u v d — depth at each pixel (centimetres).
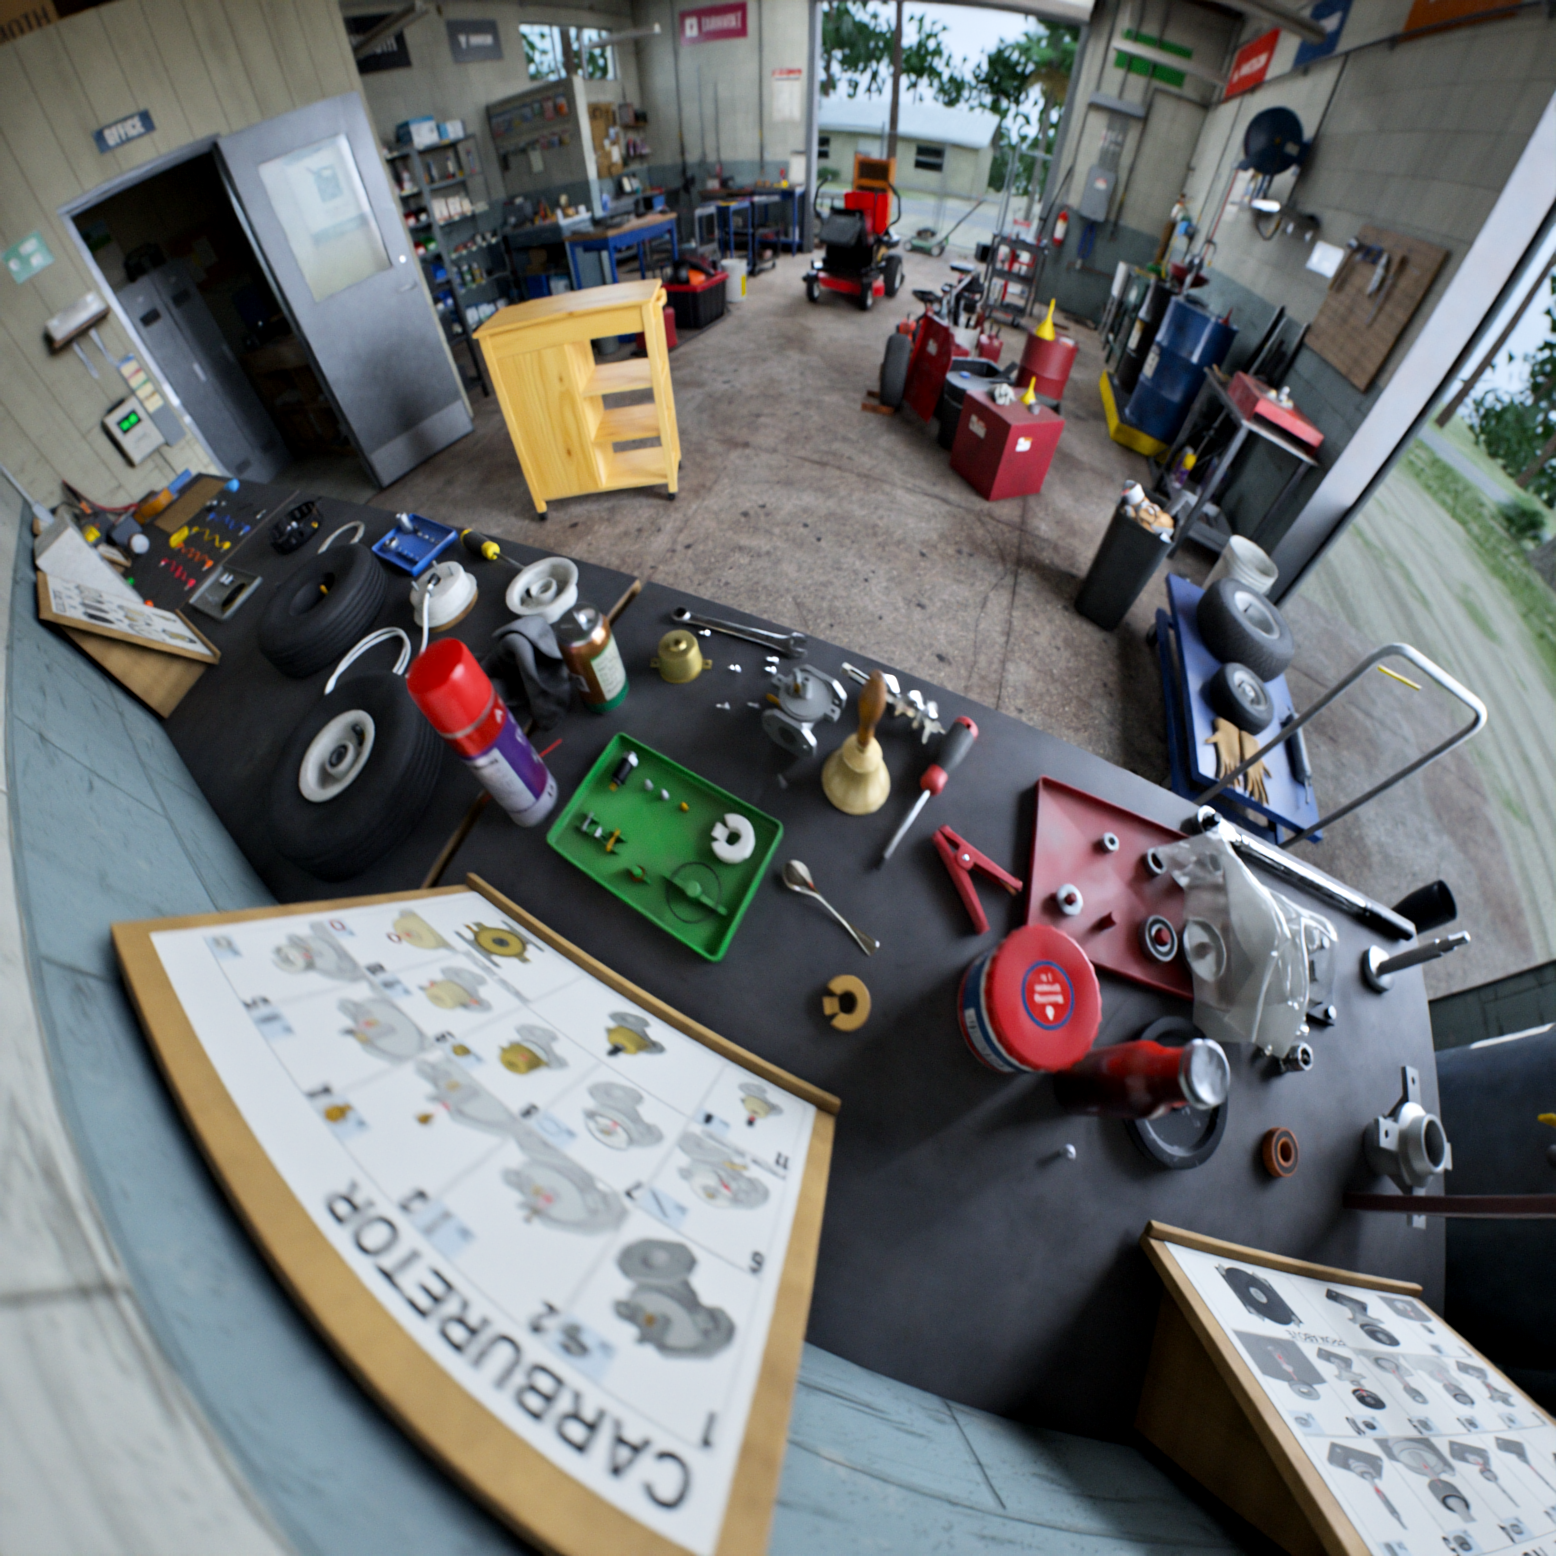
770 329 387.3
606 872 48.8
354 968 26.2
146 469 128.2
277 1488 5.2
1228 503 235.3
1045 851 50.7
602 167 503.3
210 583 79.0
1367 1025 39.2
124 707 46.7
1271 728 139.1
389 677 51.6
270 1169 12.7
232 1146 12.3
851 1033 42.4
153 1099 12.0
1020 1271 32.3
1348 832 149.9
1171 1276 27.1
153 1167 9.8
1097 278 482.7
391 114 257.9
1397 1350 17.4
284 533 84.5
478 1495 8.2
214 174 159.7
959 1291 31.9
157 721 58.1
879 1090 40.1
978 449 234.6
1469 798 160.2
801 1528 13.1
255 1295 9.6
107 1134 8.8
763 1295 19.6
